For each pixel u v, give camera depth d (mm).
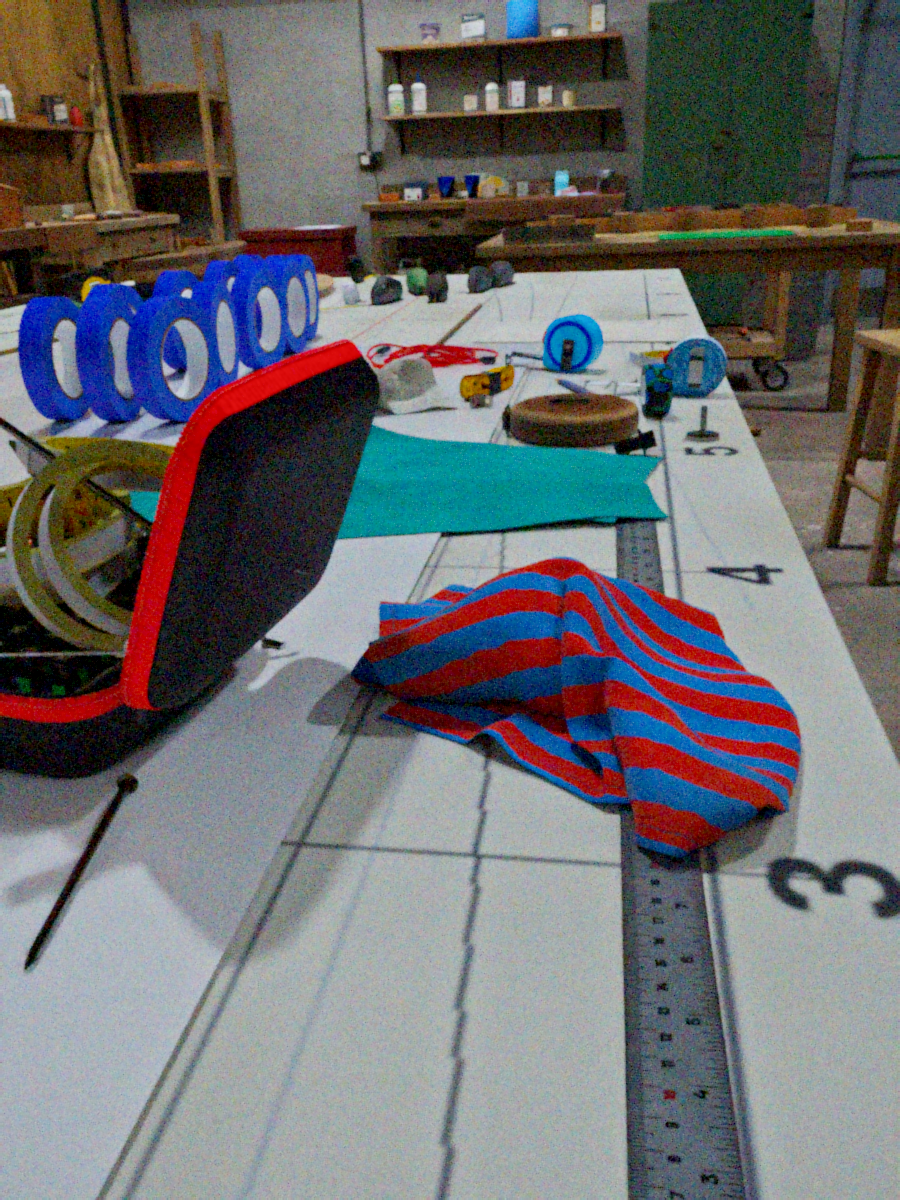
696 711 461
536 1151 271
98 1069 297
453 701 487
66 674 431
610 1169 265
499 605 480
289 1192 263
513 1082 291
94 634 391
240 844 392
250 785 430
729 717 457
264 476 387
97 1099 287
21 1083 293
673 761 398
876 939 339
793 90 6105
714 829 375
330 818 412
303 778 434
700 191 6371
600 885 368
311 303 1653
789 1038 302
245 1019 316
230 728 475
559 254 3707
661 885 365
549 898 362
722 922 348
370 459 912
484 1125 278
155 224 6115
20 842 400
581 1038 304
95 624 416
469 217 6440
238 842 394
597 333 1271
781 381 5009
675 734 412
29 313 1047
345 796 426
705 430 951
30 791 433
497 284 2230
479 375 1128
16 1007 320
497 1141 274
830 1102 282
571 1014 313
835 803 410
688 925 345
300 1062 300
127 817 412
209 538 372
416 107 6721
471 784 431
